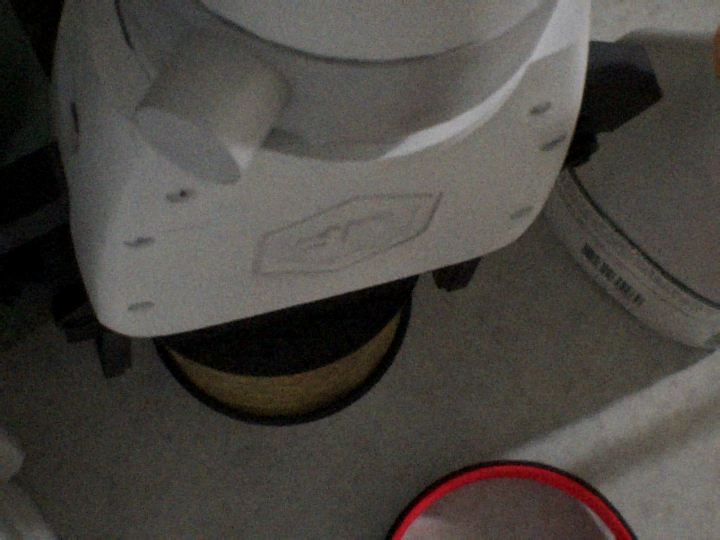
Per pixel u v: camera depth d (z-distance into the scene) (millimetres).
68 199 358
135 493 525
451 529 524
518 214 385
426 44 259
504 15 261
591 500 512
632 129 441
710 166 418
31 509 465
